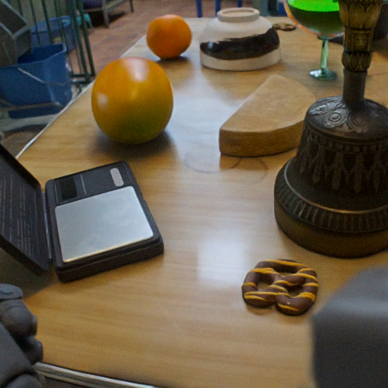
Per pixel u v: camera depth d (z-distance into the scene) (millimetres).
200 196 342
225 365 217
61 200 330
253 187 347
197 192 347
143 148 415
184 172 373
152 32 601
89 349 231
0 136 2145
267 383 205
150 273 277
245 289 251
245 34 552
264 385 204
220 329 236
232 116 392
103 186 341
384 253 272
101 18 4548
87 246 280
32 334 140
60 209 316
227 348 225
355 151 246
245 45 553
